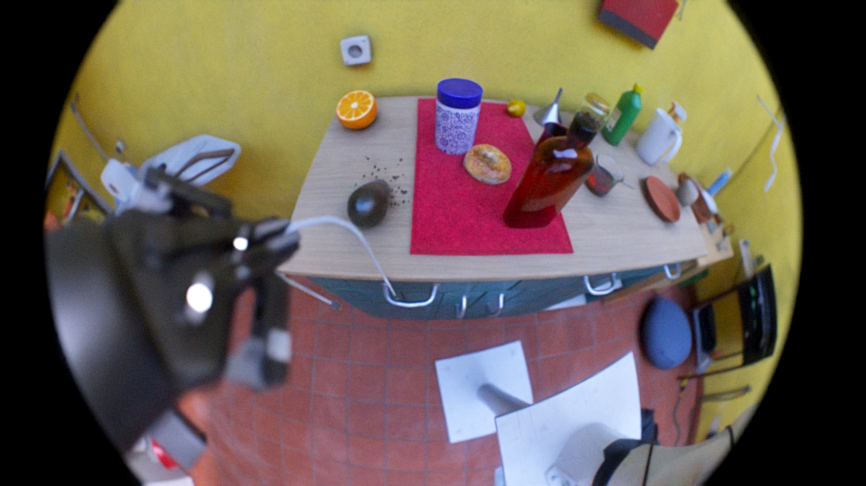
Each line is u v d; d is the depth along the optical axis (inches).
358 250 14.13
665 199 16.21
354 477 25.62
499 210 15.35
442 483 25.45
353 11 14.64
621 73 16.60
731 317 18.16
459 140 16.60
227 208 3.73
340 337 41.23
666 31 8.34
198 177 17.58
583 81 19.38
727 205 24.69
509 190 16.25
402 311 30.66
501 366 37.71
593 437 7.98
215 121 23.16
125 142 17.66
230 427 26.87
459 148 17.34
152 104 15.23
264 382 2.49
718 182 19.70
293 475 23.60
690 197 14.53
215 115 22.24
